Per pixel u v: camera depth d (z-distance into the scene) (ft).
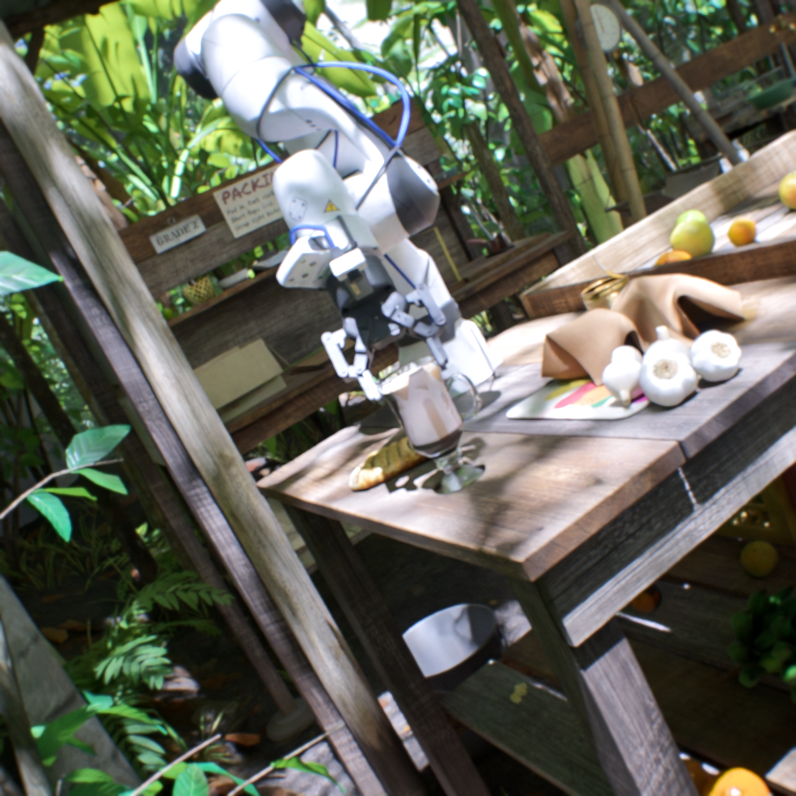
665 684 4.332
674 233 5.158
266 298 10.198
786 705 3.787
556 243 9.648
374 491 3.625
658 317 3.490
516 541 2.495
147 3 14.000
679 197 11.563
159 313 4.986
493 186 13.579
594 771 3.992
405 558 10.150
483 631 6.440
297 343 10.359
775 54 14.183
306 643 5.354
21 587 12.377
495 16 18.324
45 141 4.666
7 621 5.079
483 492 2.999
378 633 4.837
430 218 3.616
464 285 9.519
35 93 4.667
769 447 2.869
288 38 4.110
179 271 9.590
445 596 8.705
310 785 6.682
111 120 13.818
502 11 16.071
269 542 5.200
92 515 14.849
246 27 3.738
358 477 3.732
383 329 3.233
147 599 7.005
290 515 4.791
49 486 14.841
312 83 3.667
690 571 5.199
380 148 3.587
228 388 8.333
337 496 3.819
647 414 2.951
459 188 10.838
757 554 4.699
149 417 5.252
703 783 3.427
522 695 4.841
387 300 3.267
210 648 10.363
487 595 8.291
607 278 4.296
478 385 4.517
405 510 3.213
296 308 10.356
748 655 3.705
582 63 11.031
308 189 3.366
